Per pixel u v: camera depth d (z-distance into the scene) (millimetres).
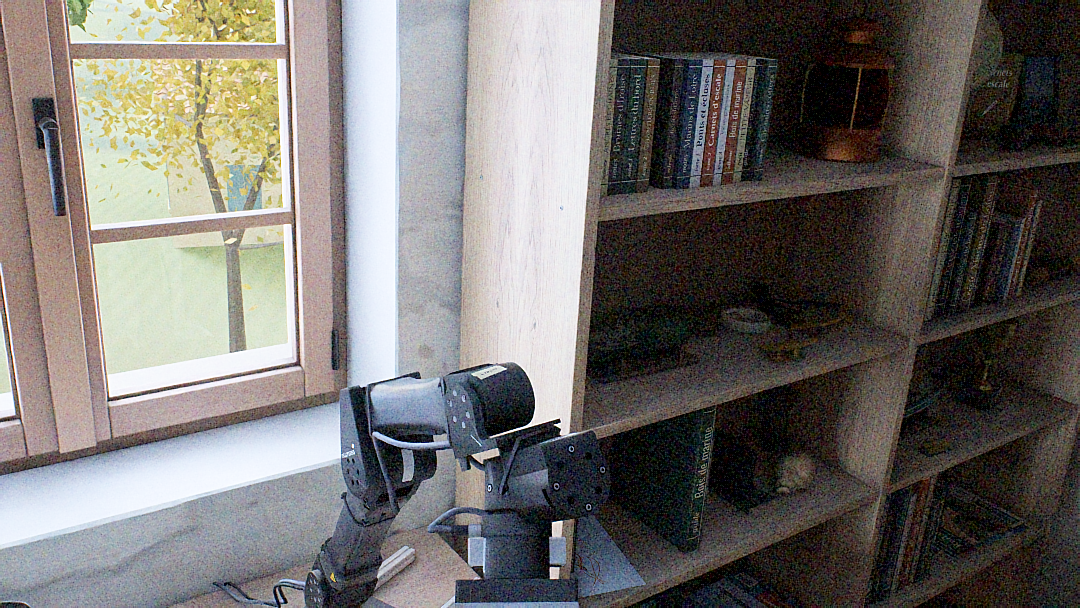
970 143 1871
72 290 1284
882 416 1767
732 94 1294
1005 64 1880
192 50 1309
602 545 1567
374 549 1095
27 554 1200
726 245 1762
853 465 1840
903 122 1639
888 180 1503
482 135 1323
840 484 1808
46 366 1306
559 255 1209
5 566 1190
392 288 1416
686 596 2007
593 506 720
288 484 1391
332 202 1507
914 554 2061
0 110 1180
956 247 1780
